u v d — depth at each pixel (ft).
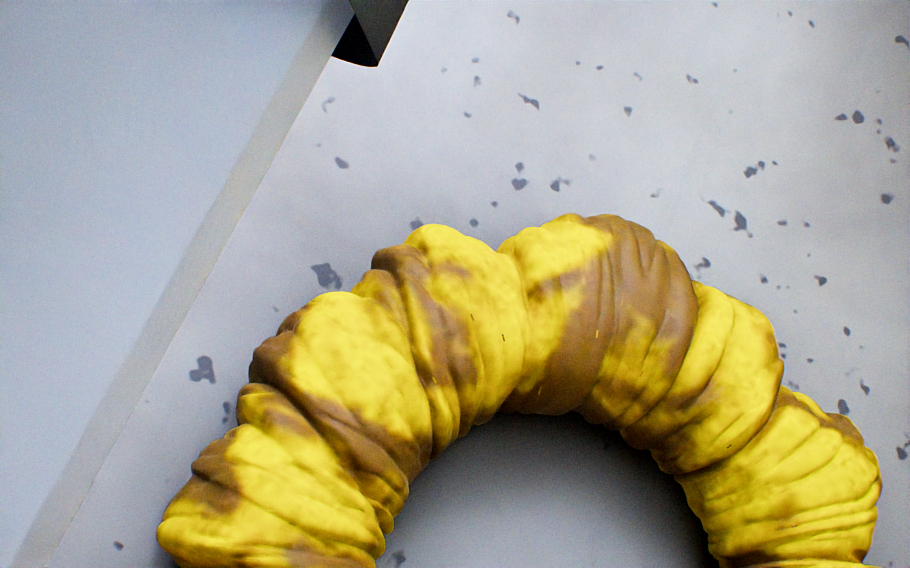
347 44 0.323
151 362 0.284
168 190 0.264
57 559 0.826
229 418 0.864
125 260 0.260
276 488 0.790
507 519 0.895
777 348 0.889
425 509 0.884
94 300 0.257
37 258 0.241
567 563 0.900
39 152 0.233
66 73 0.232
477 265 0.846
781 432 0.868
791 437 0.869
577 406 0.881
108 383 0.269
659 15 0.985
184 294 0.284
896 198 1.006
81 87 0.236
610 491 0.915
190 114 0.261
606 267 0.863
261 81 0.275
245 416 0.824
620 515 0.914
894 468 0.968
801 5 1.015
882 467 0.966
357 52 0.321
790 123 0.995
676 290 0.872
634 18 0.980
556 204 0.941
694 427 0.875
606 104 0.963
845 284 0.984
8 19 0.217
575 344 0.850
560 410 0.873
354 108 0.919
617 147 0.960
